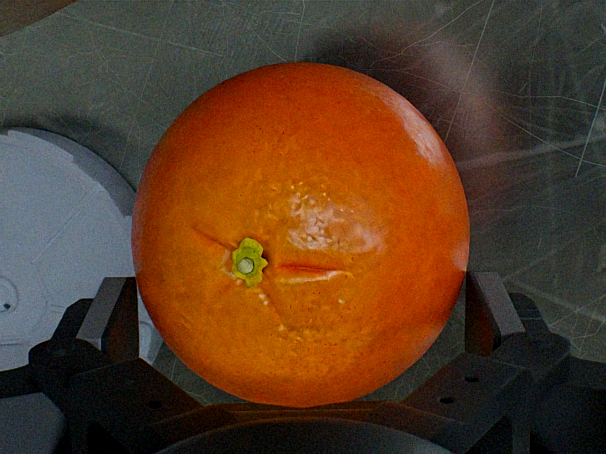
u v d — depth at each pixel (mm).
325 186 227
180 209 232
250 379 236
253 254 225
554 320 291
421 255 234
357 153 232
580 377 212
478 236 292
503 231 290
